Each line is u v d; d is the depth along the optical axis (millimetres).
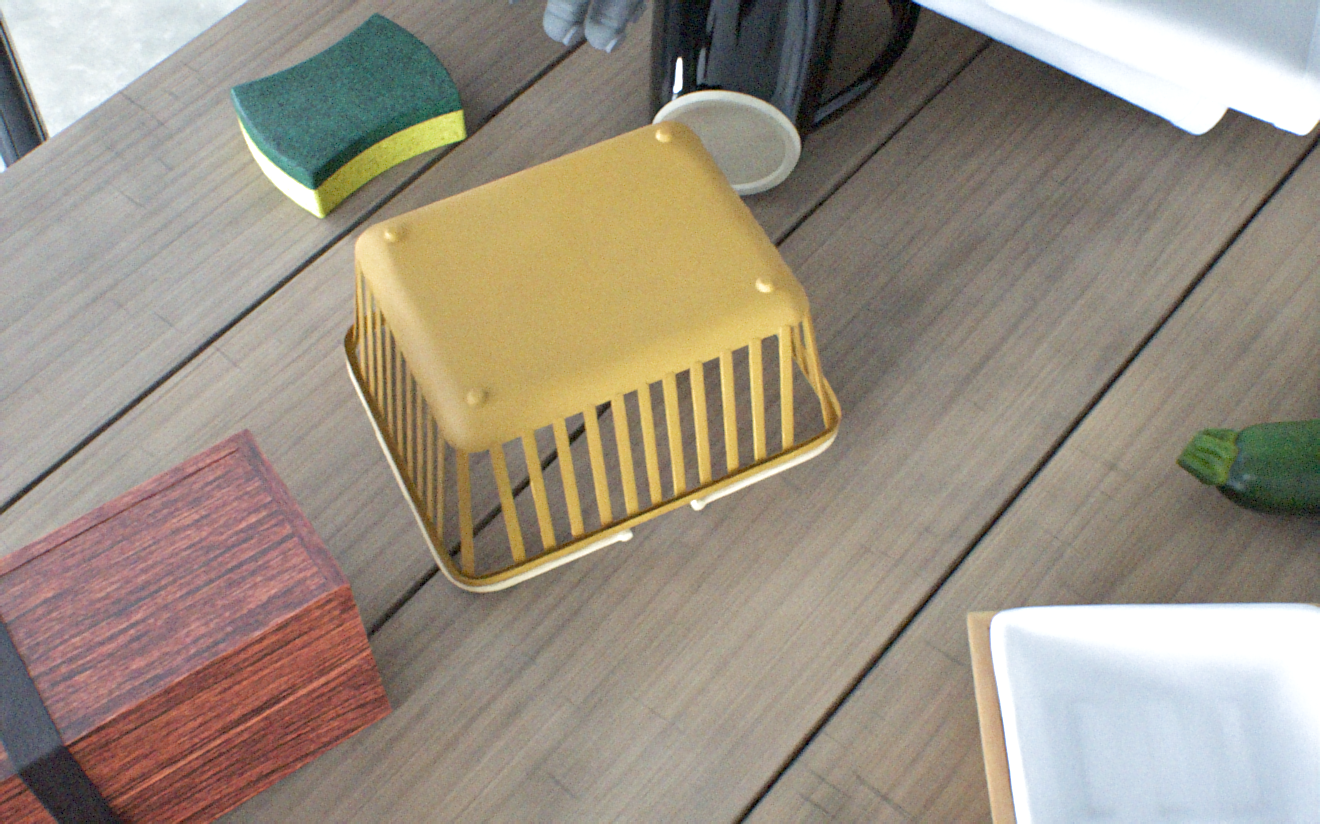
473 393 574
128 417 677
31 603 519
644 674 605
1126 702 569
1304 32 700
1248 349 683
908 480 650
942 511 642
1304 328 688
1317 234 717
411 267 611
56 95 2023
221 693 521
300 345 696
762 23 693
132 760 517
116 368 692
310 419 674
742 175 722
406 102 738
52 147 766
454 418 574
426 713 598
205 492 541
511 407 575
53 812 509
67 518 650
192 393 683
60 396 684
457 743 591
